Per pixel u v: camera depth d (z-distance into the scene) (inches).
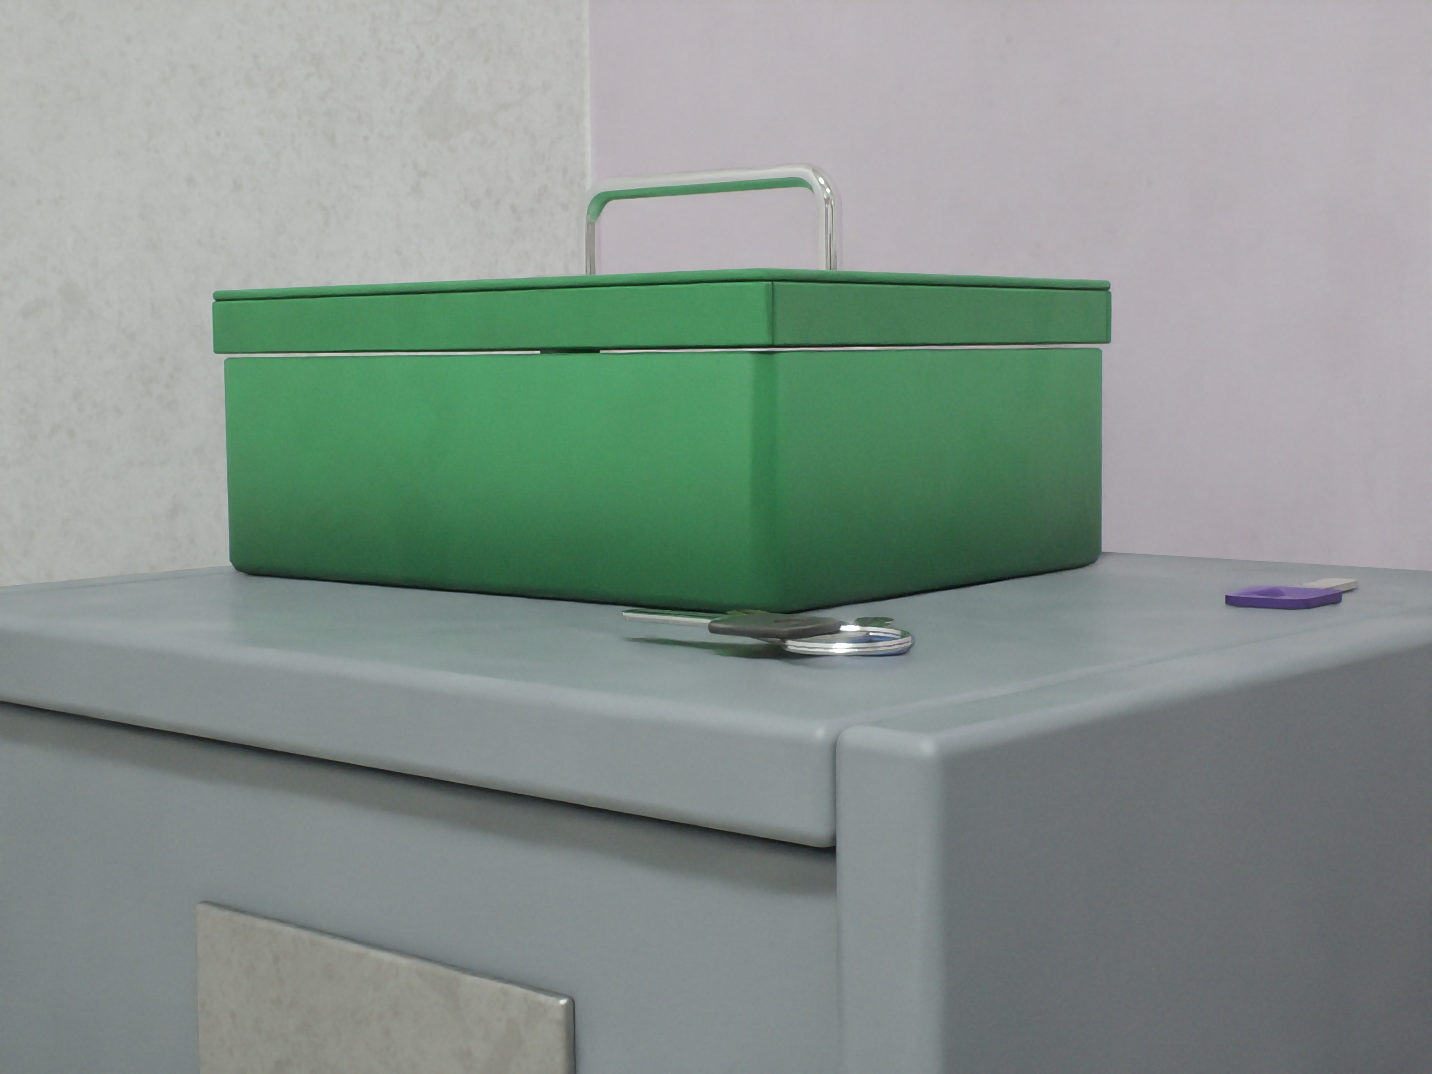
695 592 21.10
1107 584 23.32
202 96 29.72
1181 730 16.39
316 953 18.84
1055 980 15.31
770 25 32.43
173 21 29.34
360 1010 18.49
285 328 24.52
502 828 17.40
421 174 32.54
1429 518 26.24
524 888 17.28
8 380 27.83
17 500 27.99
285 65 30.69
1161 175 28.31
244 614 21.48
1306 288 27.08
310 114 31.03
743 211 33.01
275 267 30.72
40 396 28.16
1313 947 18.07
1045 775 15.11
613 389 21.57
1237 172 27.60
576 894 16.89
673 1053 16.32
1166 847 16.31
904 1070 14.48
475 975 17.56
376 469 23.76
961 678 16.74
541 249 34.35
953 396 22.77
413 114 32.38
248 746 19.72
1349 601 21.51
